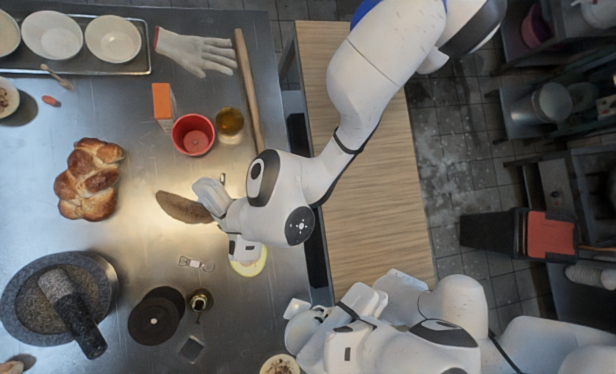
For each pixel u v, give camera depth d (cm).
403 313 87.0
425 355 41.3
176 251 84.3
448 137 209.2
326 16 194.4
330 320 60.6
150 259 82.5
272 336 88.7
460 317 68.9
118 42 84.4
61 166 79.3
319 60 107.0
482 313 68.9
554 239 159.3
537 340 63.0
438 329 47.2
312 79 105.7
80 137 81.0
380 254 106.1
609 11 174.5
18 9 78.8
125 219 81.9
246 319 87.3
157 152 85.4
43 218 77.4
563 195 183.4
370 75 42.2
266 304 89.1
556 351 61.3
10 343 73.7
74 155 74.7
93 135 81.8
